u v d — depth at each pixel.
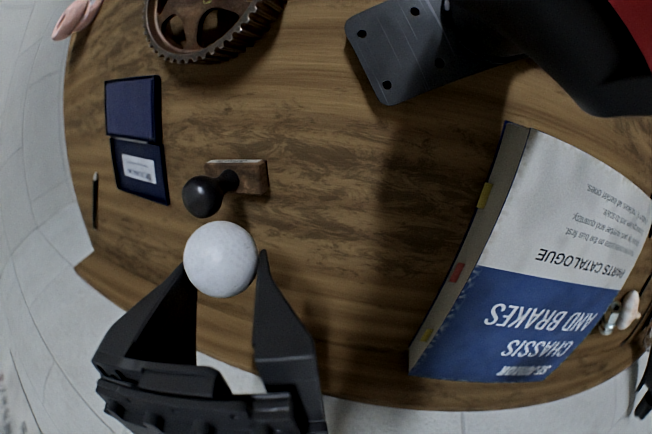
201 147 0.225
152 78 0.191
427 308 0.256
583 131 0.145
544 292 0.173
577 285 0.162
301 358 0.073
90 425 0.110
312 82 0.182
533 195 0.143
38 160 0.396
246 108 0.200
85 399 0.147
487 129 0.169
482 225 0.181
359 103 0.182
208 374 0.065
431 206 0.206
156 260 0.326
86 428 0.095
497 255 0.168
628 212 0.122
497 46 0.105
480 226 0.184
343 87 0.179
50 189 0.480
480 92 0.159
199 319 0.316
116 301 0.302
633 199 0.116
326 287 0.270
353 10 0.151
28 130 0.301
